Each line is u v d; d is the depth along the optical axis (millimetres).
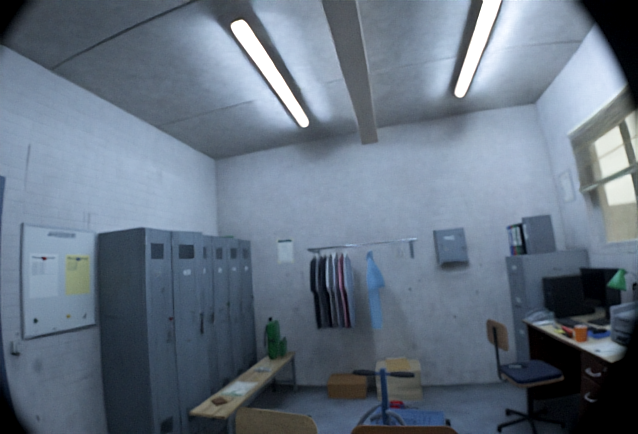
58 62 1985
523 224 2761
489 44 2214
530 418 2008
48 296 1901
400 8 1854
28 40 1693
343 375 3331
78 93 2303
